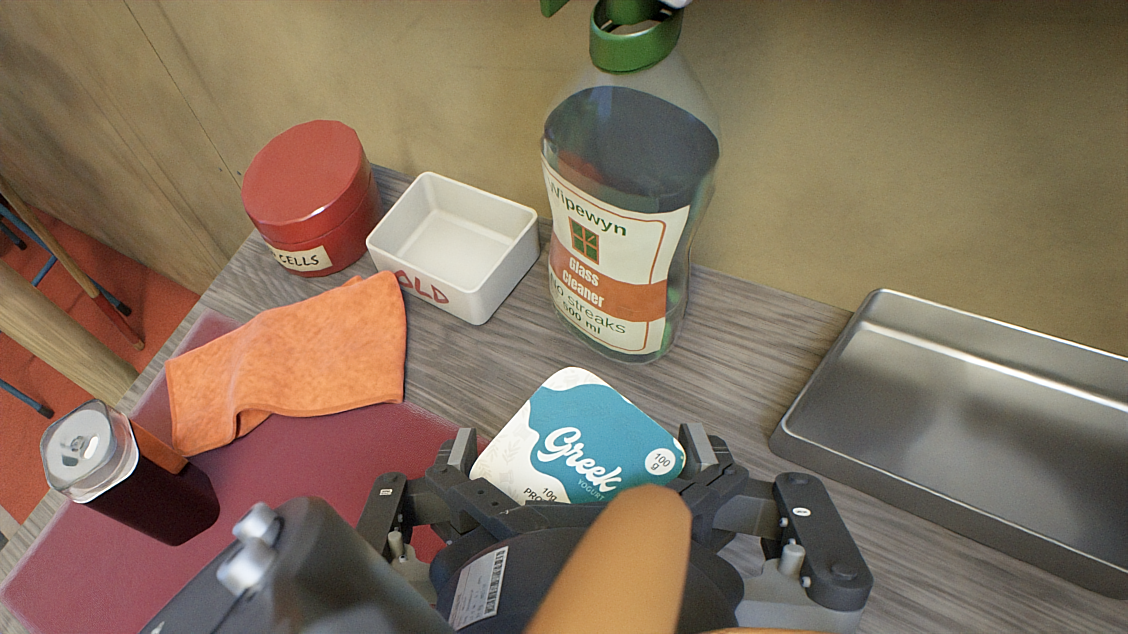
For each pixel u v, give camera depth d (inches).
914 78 11.74
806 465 13.13
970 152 12.18
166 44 27.31
